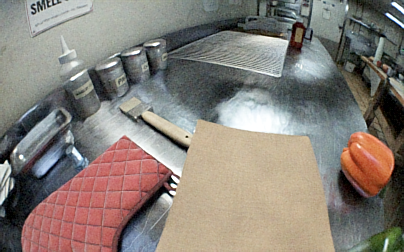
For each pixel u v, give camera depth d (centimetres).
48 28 21.6
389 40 179.2
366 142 14.6
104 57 41.3
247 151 24.1
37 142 21.8
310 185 18.8
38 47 21.5
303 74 47.1
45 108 26.5
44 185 18.8
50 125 24.7
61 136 21.8
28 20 15.2
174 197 18.0
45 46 23.2
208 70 48.0
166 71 49.1
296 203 17.2
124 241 14.7
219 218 16.8
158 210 18.1
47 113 27.4
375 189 12.5
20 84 20.1
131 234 15.5
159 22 54.7
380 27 183.5
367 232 11.2
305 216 15.7
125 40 45.4
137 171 19.4
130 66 40.3
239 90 38.5
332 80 45.3
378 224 11.1
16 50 15.8
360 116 30.1
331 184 18.6
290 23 142.5
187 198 18.0
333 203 16.4
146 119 29.6
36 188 17.9
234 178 20.7
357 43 230.2
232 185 20.0
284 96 36.4
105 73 33.4
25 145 19.3
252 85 40.4
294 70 49.3
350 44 244.5
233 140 25.7
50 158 20.7
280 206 17.3
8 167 14.5
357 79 267.2
